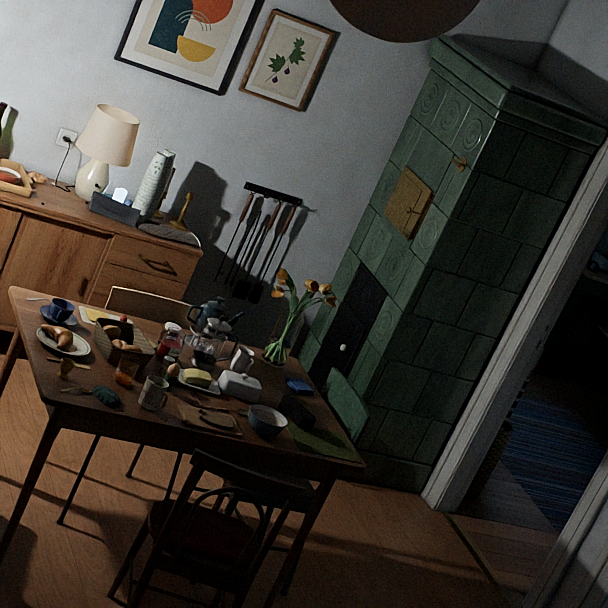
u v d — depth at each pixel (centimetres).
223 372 521.8
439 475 692.2
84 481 572.7
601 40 663.7
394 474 689.7
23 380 630.8
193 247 644.3
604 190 636.3
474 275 653.3
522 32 695.3
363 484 683.5
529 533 714.9
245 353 543.3
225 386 517.1
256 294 707.2
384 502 675.2
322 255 716.5
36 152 642.1
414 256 651.9
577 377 997.3
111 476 585.8
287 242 706.3
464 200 632.7
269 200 692.2
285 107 672.2
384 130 695.2
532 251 657.8
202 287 702.3
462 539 673.8
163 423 474.3
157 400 477.9
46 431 467.2
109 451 604.8
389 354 658.1
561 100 635.4
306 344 725.0
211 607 488.9
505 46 695.8
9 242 612.7
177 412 486.7
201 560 463.9
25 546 512.3
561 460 829.0
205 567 463.9
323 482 515.1
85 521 545.3
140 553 541.1
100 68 633.9
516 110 615.4
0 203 600.7
